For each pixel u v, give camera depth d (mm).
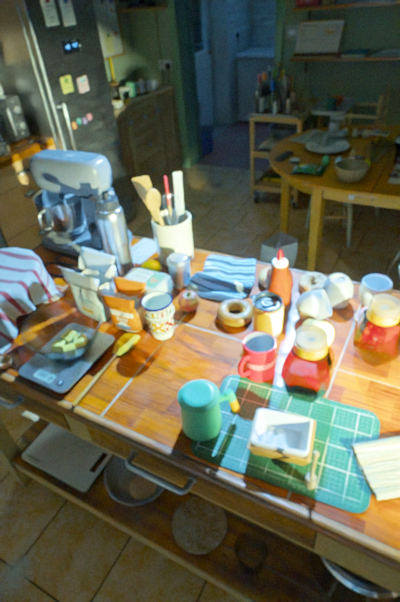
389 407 933
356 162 2301
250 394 993
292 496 797
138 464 1063
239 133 5479
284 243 2681
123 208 3573
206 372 1063
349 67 3389
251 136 3406
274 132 3566
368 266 2900
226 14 4999
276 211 3659
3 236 2690
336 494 790
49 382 1057
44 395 1049
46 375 1077
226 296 1274
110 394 1033
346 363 1045
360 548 724
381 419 911
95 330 1200
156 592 1474
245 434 909
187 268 1326
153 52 4103
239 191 4051
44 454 1692
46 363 1112
